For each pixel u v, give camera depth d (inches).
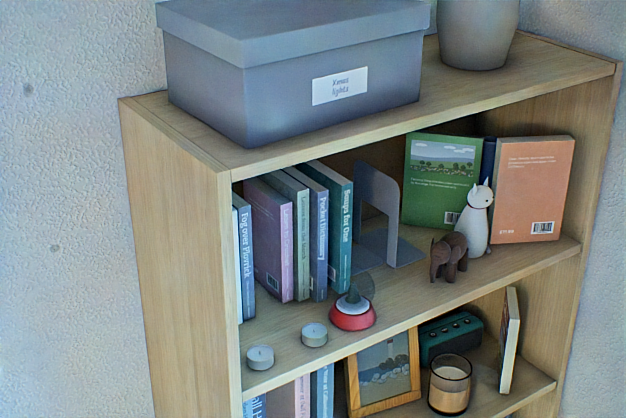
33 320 48.62
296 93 39.61
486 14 47.58
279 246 49.02
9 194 44.65
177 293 45.37
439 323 65.99
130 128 44.60
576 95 54.56
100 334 51.84
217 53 38.36
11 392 49.70
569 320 60.64
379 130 41.61
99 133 46.34
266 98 38.62
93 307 50.73
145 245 47.84
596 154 54.48
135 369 54.62
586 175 55.66
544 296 62.15
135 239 49.13
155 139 41.87
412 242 57.56
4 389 49.33
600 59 52.04
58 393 51.75
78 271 49.09
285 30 37.86
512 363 60.68
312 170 50.49
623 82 54.41
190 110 42.92
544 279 61.67
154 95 45.70
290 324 48.85
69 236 47.81
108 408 54.59
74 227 47.77
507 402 61.24
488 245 57.25
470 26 48.03
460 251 51.88
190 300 43.91
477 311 69.37
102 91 45.44
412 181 58.07
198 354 45.15
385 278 53.40
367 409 59.53
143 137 43.27
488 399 61.52
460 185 57.29
